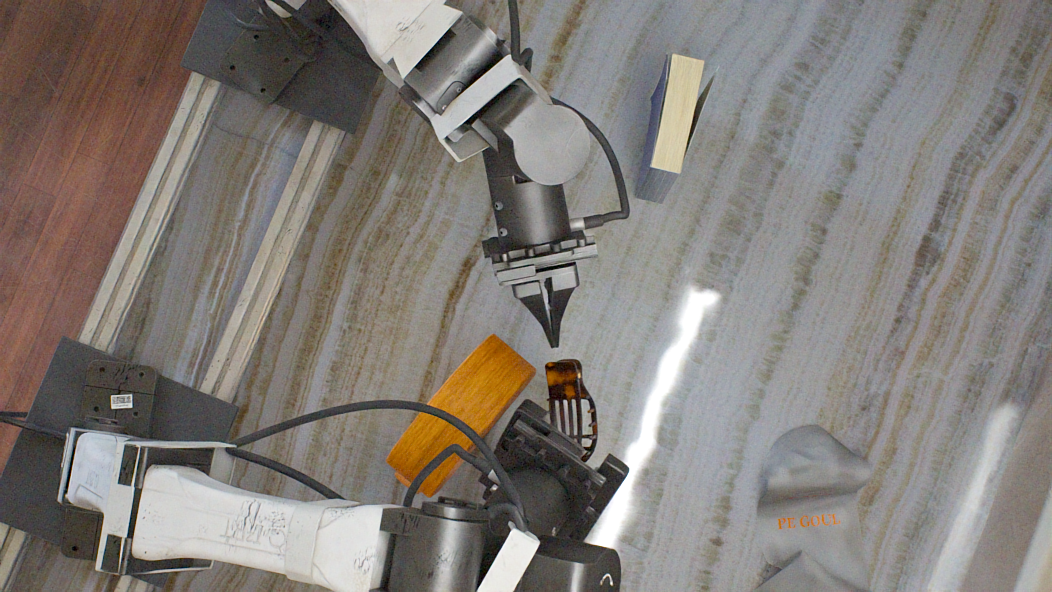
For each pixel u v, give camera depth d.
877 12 1.496
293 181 1.448
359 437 1.453
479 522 0.942
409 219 1.474
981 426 1.453
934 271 1.469
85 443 1.236
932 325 1.464
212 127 1.484
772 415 1.455
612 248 1.471
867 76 1.489
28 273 2.350
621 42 1.493
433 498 1.447
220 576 1.439
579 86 1.488
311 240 1.472
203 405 1.420
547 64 1.490
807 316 1.464
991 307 1.465
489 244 1.106
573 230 1.092
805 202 1.476
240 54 1.444
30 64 2.385
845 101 1.486
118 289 1.442
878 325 1.464
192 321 1.464
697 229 1.473
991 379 1.458
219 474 1.092
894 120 1.484
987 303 1.466
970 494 1.447
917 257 1.470
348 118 1.448
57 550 1.442
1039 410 1.418
